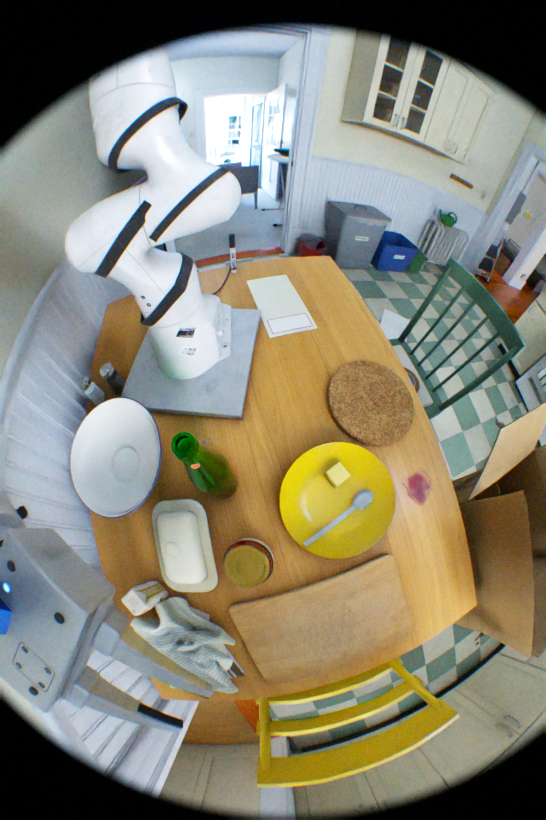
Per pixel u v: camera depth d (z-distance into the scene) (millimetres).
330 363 547
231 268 637
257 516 419
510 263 2342
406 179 1176
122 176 498
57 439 346
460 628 866
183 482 429
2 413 176
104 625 66
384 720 572
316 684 281
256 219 2224
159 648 263
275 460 459
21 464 218
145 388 473
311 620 335
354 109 511
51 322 327
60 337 370
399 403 512
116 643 65
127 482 400
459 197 1263
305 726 217
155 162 124
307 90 418
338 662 296
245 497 430
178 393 474
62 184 186
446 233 1583
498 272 2682
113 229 168
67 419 396
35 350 277
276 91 878
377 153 947
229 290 620
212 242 1957
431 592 371
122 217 162
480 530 423
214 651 288
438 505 444
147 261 253
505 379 1612
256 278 646
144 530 385
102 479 386
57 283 316
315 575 385
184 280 305
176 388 478
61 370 381
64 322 384
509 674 406
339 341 573
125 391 467
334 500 434
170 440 456
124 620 84
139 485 392
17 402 225
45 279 271
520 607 229
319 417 497
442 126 462
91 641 59
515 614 236
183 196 178
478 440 1356
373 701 263
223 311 551
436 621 340
